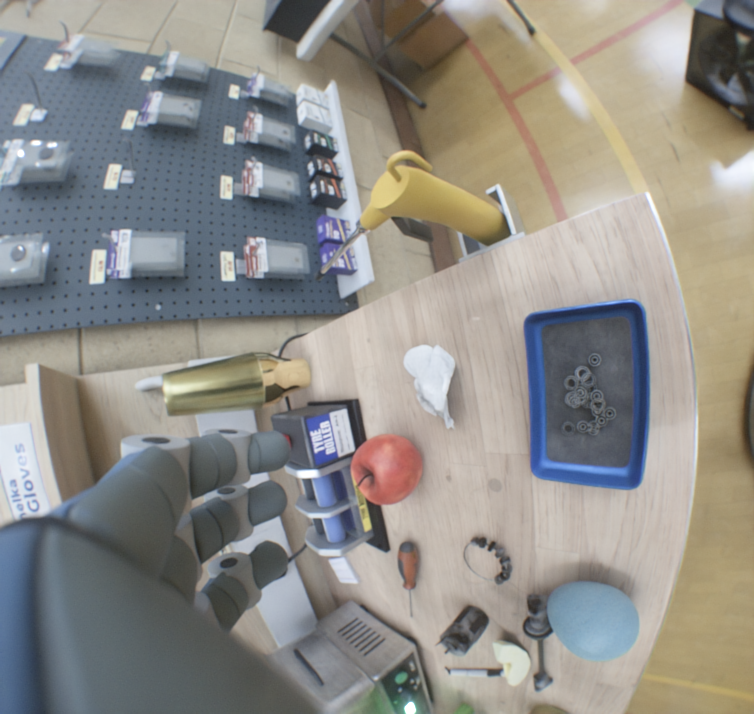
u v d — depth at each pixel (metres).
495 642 0.189
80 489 0.218
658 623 0.098
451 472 0.247
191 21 0.427
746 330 0.407
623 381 0.137
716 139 0.347
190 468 0.084
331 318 0.690
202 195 0.470
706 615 0.373
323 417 0.310
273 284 0.566
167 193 0.417
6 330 0.200
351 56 0.994
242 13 0.564
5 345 0.207
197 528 0.091
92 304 0.316
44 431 0.164
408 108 1.199
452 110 1.023
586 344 0.153
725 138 0.323
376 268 0.833
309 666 0.247
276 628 0.374
